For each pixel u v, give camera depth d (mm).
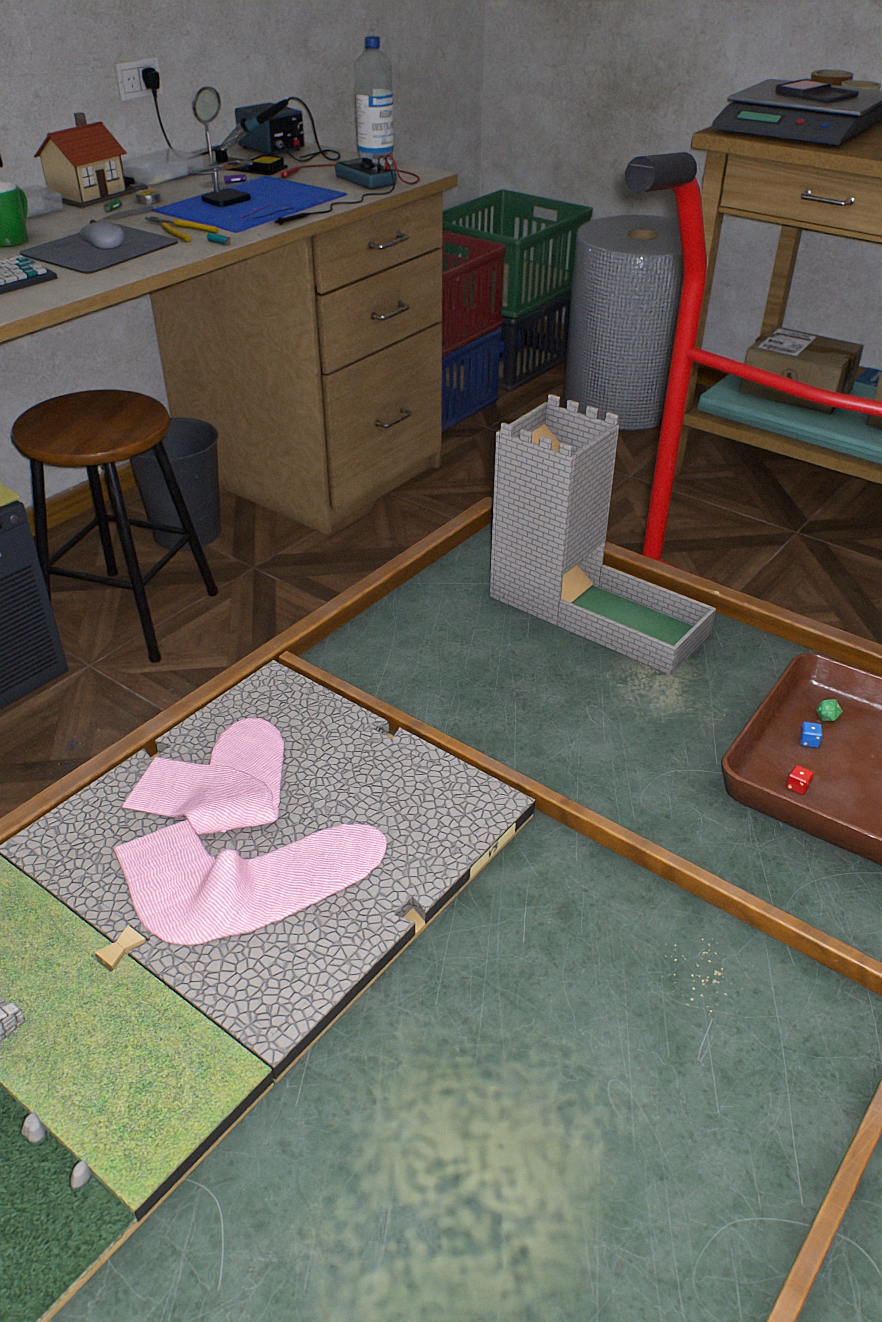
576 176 3330
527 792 880
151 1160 633
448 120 3311
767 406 2713
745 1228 625
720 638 1073
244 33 2608
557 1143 663
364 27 2902
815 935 763
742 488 2866
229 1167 650
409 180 2420
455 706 988
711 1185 644
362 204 2269
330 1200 635
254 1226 623
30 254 1979
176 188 2352
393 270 2457
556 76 3215
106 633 2339
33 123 2278
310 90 2835
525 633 1078
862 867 839
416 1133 667
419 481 2888
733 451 3034
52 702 2155
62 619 2379
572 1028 725
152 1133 646
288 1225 624
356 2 2848
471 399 3176
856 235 2327
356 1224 624
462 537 1210
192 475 2478
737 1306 592
